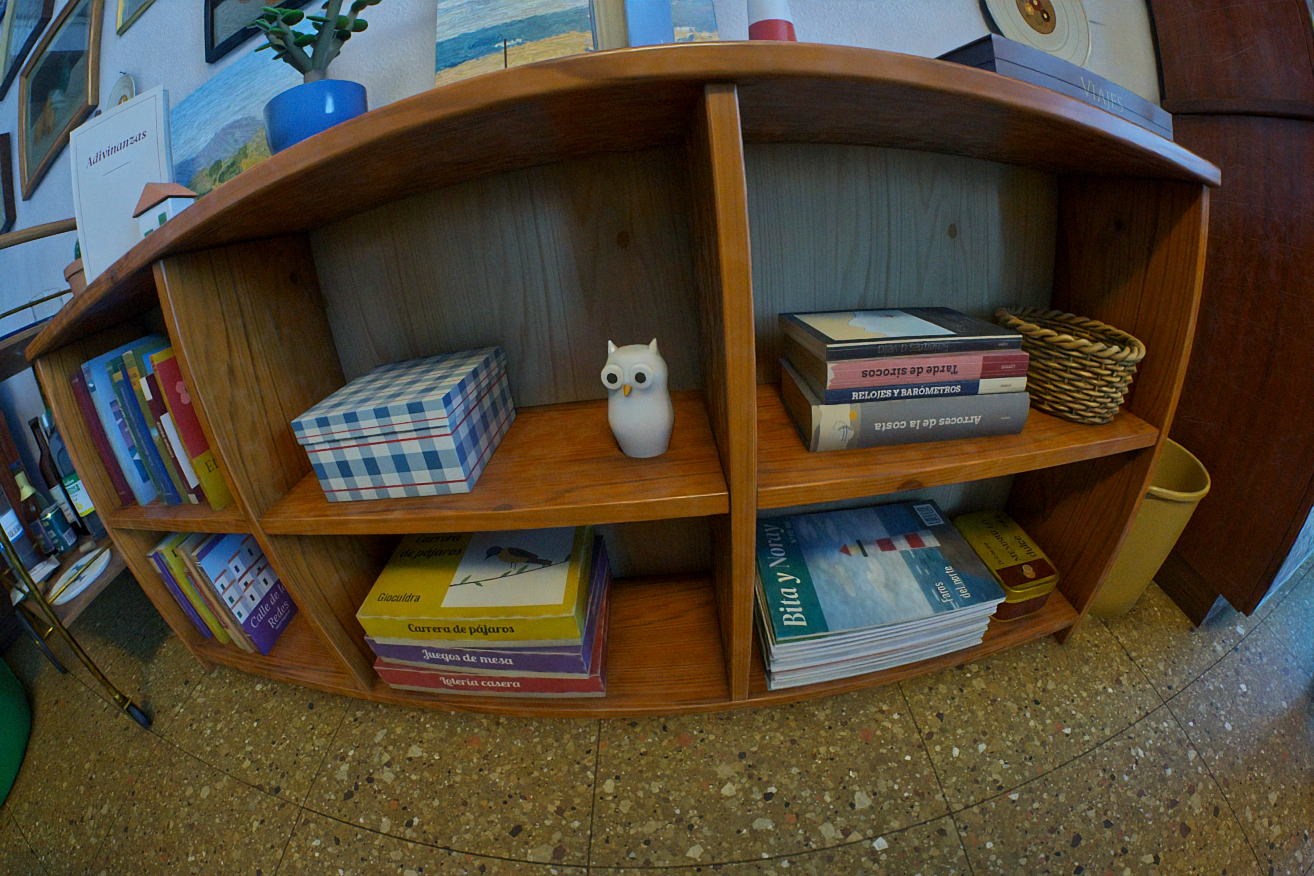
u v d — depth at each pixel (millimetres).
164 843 221
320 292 470
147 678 473
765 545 564
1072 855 218
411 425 338
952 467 327
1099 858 196
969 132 284
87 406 336
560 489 362
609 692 485
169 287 245
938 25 346
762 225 455
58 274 404
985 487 609
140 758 321
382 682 495
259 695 509
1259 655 252
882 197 435
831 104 254
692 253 446
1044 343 357
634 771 448
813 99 244
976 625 434
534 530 546
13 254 338
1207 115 234
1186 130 286
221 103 332
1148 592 476
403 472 360
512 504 348
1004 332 340
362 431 339
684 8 335
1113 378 308
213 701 475
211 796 323
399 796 402
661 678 498
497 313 496
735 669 426
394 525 350
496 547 520
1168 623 407
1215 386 360
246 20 296
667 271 478
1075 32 300
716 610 589
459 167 346
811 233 457
